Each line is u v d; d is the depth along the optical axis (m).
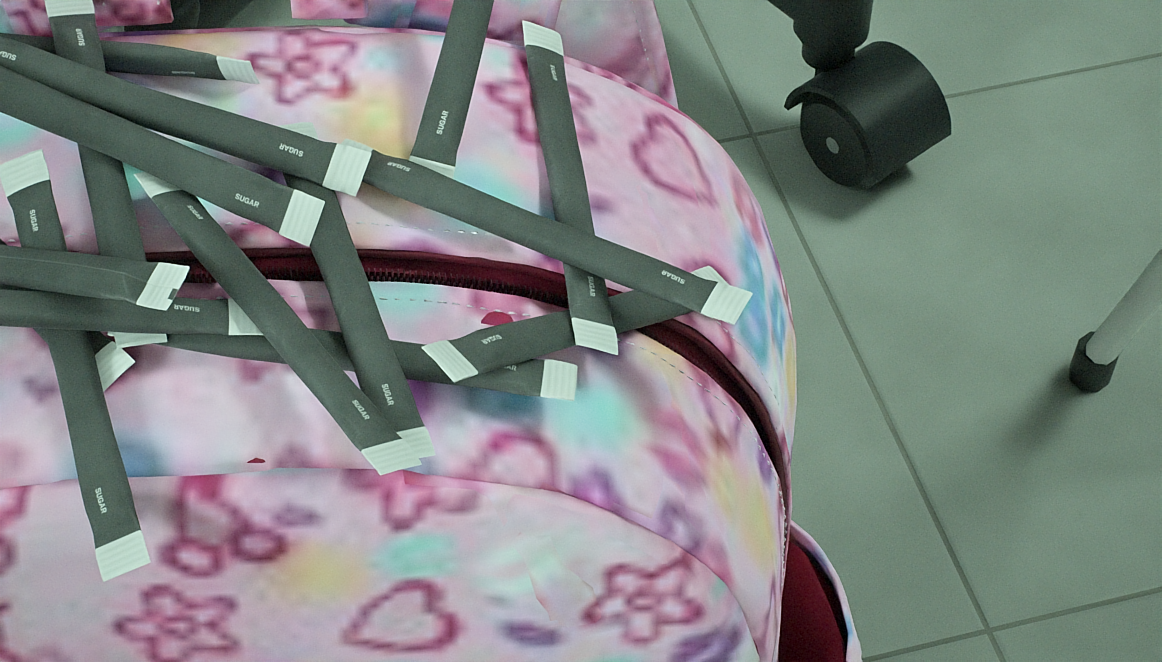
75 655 0.646
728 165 0.738
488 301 0.650
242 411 0.620
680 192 0.702
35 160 0.640
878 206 1.248
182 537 0.621
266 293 0.623
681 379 0.671
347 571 0.631
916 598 1.099
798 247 1.230
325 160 0.653
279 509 0.618
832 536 1.120
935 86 1.228
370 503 0.620
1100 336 1.139
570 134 0.681
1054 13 1.339
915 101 1.222
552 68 0.695
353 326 0.623
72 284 0.609
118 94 0.652
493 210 0.650
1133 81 1.306
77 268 0.610
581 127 0.690
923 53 1.318
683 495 0.653
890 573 1.107
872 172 1.226
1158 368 1.184
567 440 0.638
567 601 0.648
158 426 0.619
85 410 0.612
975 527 1.124
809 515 1.127
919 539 1.119
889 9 1.339
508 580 0.637
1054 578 1.107
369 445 0.595
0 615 0.632
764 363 0.713
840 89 1.216
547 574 0.641
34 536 0.619
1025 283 1.217
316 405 0.623
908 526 1.124
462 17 0.664
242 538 0.623
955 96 1.298
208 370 0.627
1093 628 1.090
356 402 0.601
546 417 0.638
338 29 0.696
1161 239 1.236
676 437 0.657
